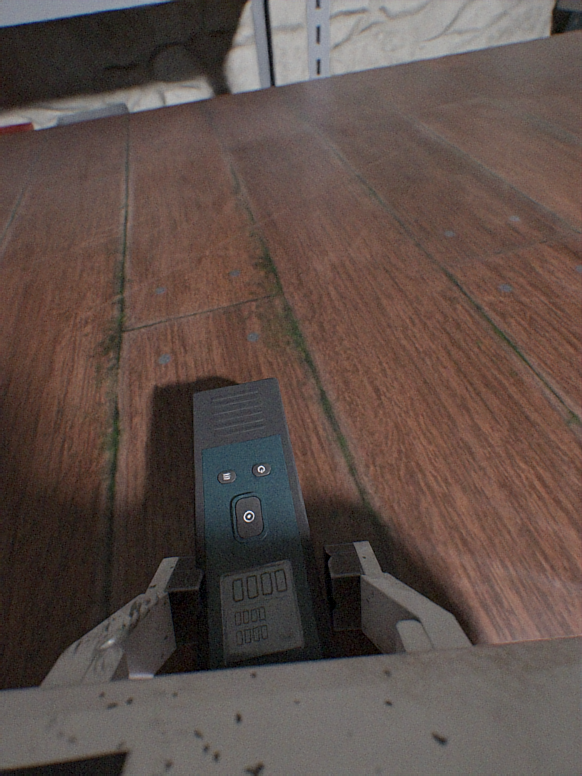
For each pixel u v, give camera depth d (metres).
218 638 0.089
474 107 0.351
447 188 0.260
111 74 0.824
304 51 0.886
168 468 0.144
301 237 0.237
